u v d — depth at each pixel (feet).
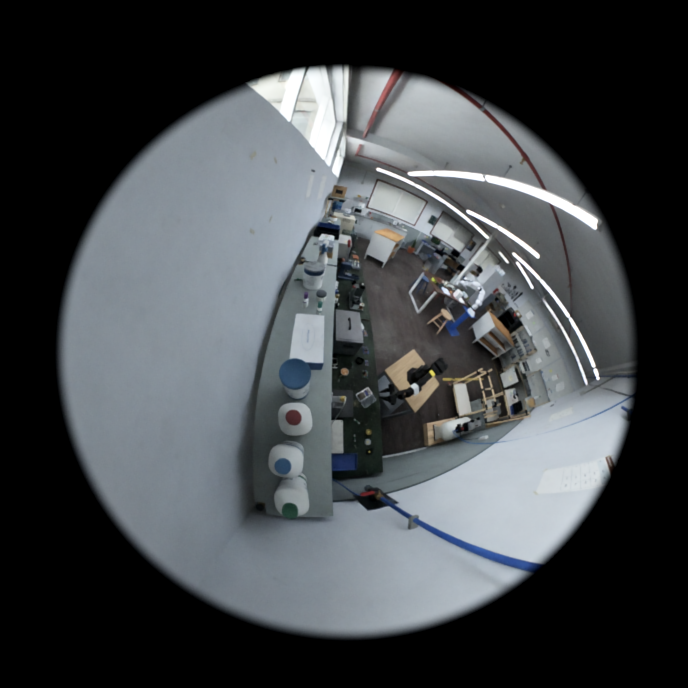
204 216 0.352
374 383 3.943
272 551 0.423
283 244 1.926
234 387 1.197
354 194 11.558
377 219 14.238
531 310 7.809
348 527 0.937
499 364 11.490
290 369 1.280
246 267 1.069
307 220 3.061
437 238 15.651
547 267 3.238
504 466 1.251
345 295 5.288
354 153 5.114
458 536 0.432
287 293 2.423
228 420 1.025
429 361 8.356
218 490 0.584
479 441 3.693
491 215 4.291
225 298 0.876
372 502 1.529
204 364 0.721
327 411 1.713
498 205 2.916
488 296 13.192
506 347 9.637
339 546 0.617
